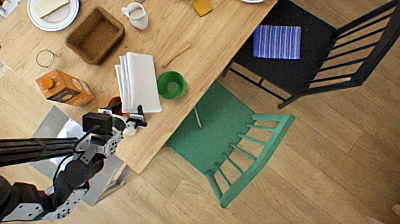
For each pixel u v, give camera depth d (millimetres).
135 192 1678
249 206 1651
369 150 1674
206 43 1007
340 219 1630
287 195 1654
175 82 985
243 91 1738
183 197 1667
